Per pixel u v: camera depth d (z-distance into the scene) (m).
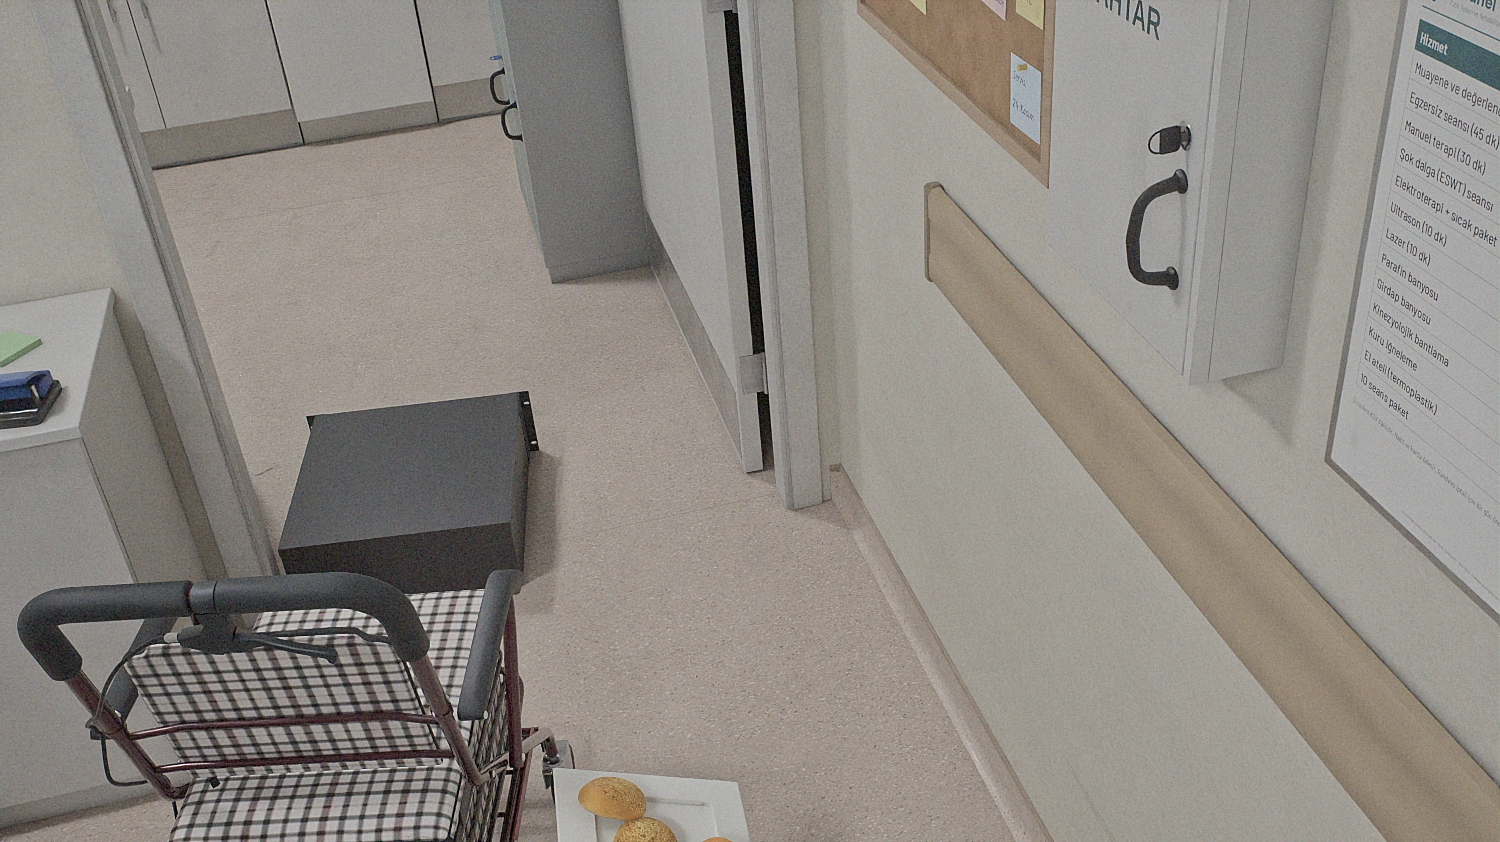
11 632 2.241
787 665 2.659
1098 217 1.387
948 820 2.332
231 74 4.734
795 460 2.982
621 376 3.551
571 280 3.994
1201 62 1.150
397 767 1.830
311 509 2.903
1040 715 2.120
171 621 1.888
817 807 2.374
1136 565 1.685
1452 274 1.029
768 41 2.510
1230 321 1.252
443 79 4.916
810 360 2.867
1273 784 1.467
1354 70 1.111
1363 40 1.093
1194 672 1.593
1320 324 1.223
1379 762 1.229
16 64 2.238
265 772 1.804
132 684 1.781
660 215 3.631
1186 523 1.491
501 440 3.062
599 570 2.929
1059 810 2.123
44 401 2.113
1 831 2.460
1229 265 1.221
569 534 3.036
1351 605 1.263
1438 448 1.083
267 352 3.781
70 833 2.445
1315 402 1.254
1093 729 1.924
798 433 2.949
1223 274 1.225
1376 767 1.235
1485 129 0.968
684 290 3.482
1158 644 1.670
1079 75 1.366
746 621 2.768
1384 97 1.064
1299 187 1.199
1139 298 1.337
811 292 2.803
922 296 2.268
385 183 4.649
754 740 2.509
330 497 2.933
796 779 2.428
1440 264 1.039
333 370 3.678
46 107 2.281
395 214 4.444
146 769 1.763
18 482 2.117
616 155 3.841
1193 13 1.147
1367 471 1.178
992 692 2.325
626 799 1.606
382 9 4.738
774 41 2.513
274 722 1.717
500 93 5.056
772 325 2.818
